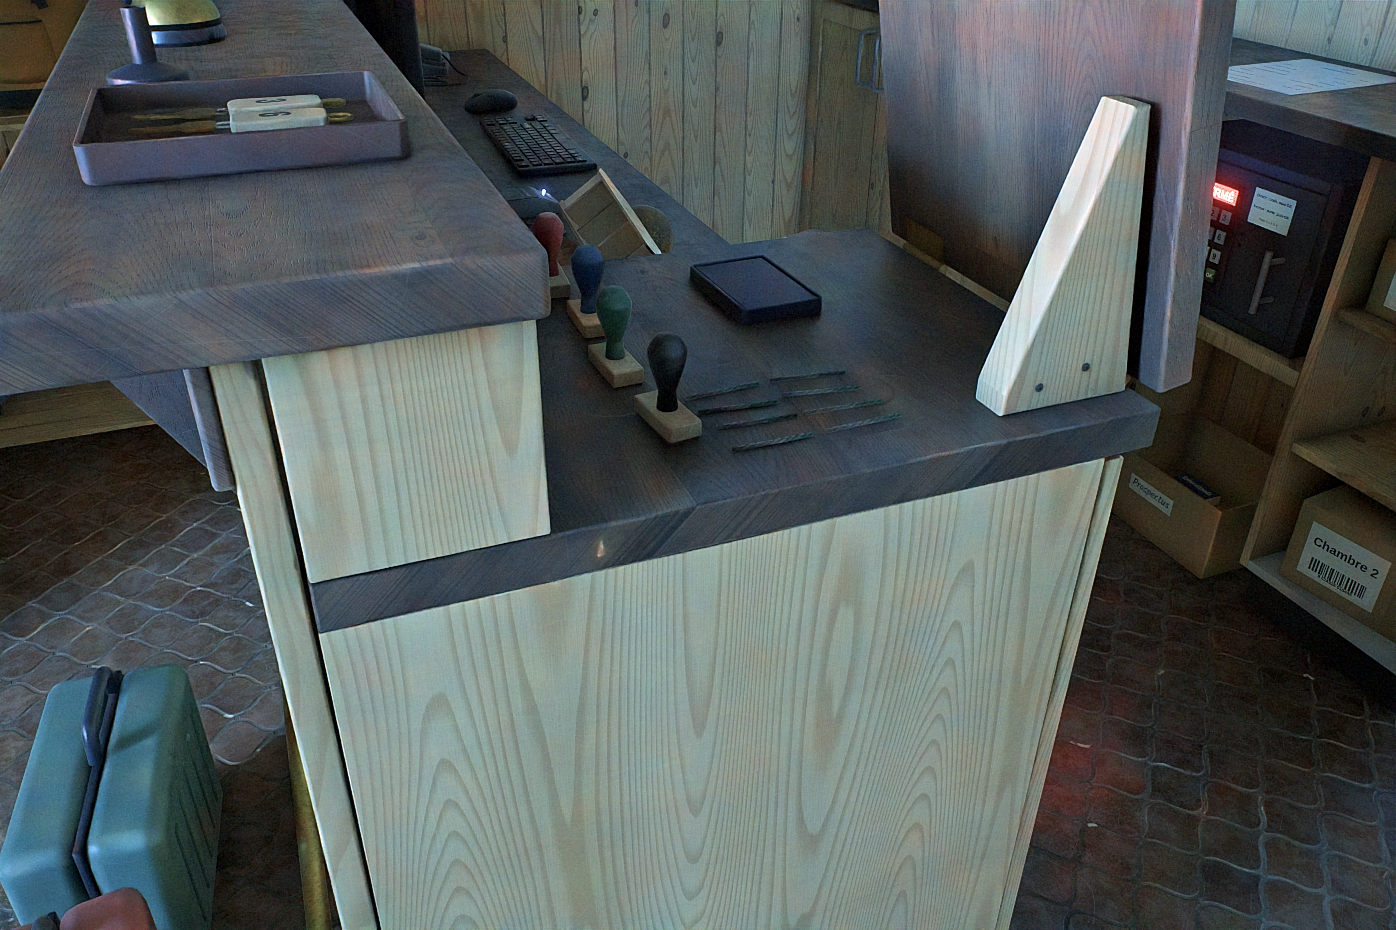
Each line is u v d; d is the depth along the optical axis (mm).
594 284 911
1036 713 955
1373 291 1718
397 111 703
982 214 974
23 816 1229
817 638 802
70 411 2474
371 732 688
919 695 880
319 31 1097
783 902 947
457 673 691
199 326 510
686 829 850
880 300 1001
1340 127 1627
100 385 2587
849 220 3117
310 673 650
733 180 3243
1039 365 796
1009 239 948
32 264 529
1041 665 923
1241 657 1944
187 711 1429
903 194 1095
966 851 1019
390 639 660
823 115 3146
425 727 703
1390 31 1953
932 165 1026
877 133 2878
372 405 583
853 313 974
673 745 799
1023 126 877
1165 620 2034
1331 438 1888
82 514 2294
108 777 1282
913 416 807
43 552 2175
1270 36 2181
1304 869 1551
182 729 1387
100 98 756
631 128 3049
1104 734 1776
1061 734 1775
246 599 2053
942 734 917
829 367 878
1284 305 1859
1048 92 834
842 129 3060
